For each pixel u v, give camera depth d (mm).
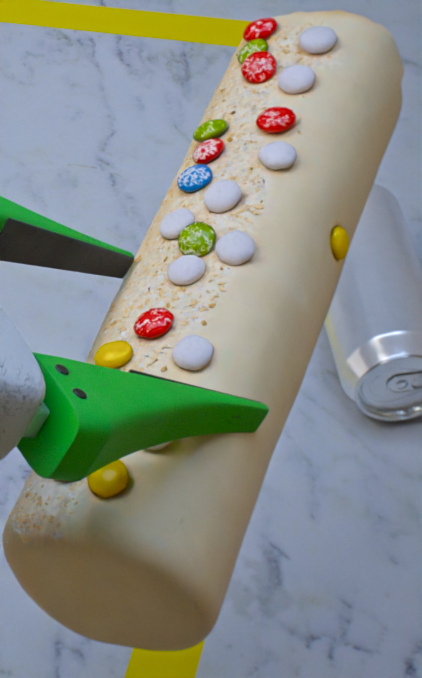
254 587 837
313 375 944
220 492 487
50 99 1183
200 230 548
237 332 519
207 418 479
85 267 554
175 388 468
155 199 1083
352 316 898
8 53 1235
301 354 542
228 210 559
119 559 469
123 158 1120
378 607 818
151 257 560
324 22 629
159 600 476
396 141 1097
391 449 895
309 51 614
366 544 848
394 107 626
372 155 605
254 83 616
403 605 817
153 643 497
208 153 583
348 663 796
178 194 582
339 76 606
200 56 1201
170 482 480
